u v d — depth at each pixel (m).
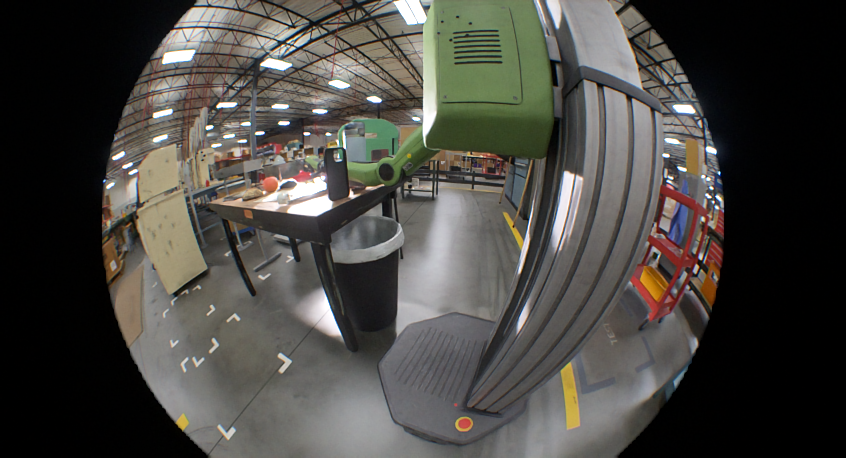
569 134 0.144
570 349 0.168
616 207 0.105
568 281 0.153
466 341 0.575
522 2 0.082
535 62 0.121
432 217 2.516
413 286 1.241
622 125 0.077
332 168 0.527
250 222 0.609
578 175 0.127
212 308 0.741
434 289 1.210
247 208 0.522
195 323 0.553
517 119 0.161
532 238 0.305
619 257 0.112
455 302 1.089
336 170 0.541
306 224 0.442
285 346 0.696
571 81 0.106
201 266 0.975
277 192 0.738
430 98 0.203
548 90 0.129
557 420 0.295
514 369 0.220
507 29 0.114
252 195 0.634
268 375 0.508
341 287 0.735
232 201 0.649
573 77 0.098
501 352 0.278
